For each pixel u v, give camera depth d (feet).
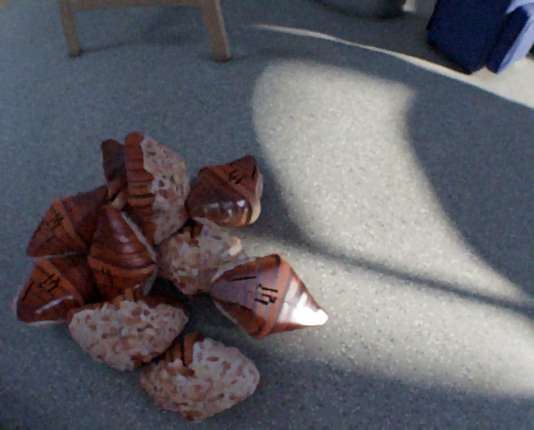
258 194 1.470
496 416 1.072
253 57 2.289
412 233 1.548
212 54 2.326
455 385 1.171
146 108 2.032
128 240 1.210
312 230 1.568
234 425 1.144
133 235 1.242
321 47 2.362
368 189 1.681
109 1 1.952
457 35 2.098
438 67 2.283
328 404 1.177
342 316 1.359
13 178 1.788
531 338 1.232
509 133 1.925
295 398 1.195
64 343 1.296
